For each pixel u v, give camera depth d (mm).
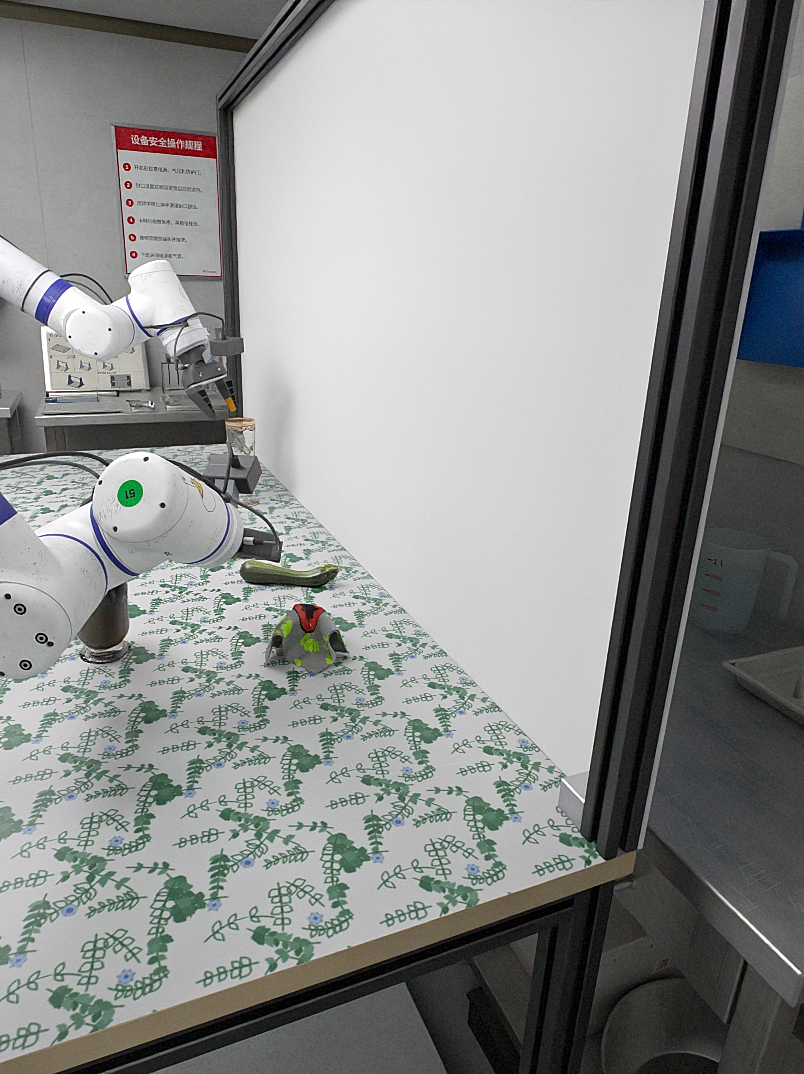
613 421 648
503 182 773
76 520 786
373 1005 1126
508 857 662
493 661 902
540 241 722
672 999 1109
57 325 1399
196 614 1120
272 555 969
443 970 1448
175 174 3368
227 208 2041
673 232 509
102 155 3236
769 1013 644
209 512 811
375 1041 1072
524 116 726
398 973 613
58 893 604
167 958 550
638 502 571
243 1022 563
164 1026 516
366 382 1218
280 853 656
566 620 747
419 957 624
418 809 719
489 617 900
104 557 774
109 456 2083
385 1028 1091
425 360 997
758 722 925
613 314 634
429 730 848
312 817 703
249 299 2003
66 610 662
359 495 1309
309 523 1564
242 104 1854
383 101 1040
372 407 1204
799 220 1160
